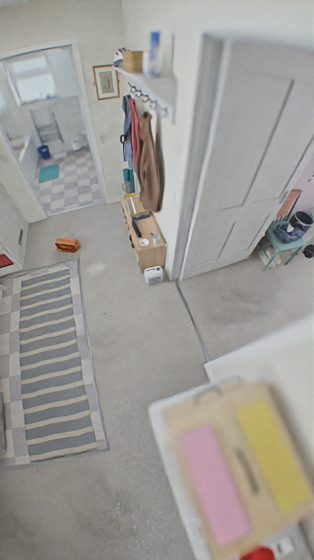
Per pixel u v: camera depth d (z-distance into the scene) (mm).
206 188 1187
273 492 487
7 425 1417
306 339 535
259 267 2364
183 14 569
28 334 1880
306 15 232
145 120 1188
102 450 1373
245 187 1318
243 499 491
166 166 1376
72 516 1078
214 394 855
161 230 2067
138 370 1737
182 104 872
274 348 701
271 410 648
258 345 808
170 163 1283
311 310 2046
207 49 583
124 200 2358
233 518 452
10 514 1022
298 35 270
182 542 997
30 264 2367
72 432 1433
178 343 1874
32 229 2710
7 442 1340
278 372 721
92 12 1108
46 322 1957
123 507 1143
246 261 2411
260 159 1135
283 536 560
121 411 1548
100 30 1249
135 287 2203
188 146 945
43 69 2773
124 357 1798
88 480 1242
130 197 2225
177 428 627
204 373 1723
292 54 610
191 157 1013
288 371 659
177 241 1649
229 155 1040
